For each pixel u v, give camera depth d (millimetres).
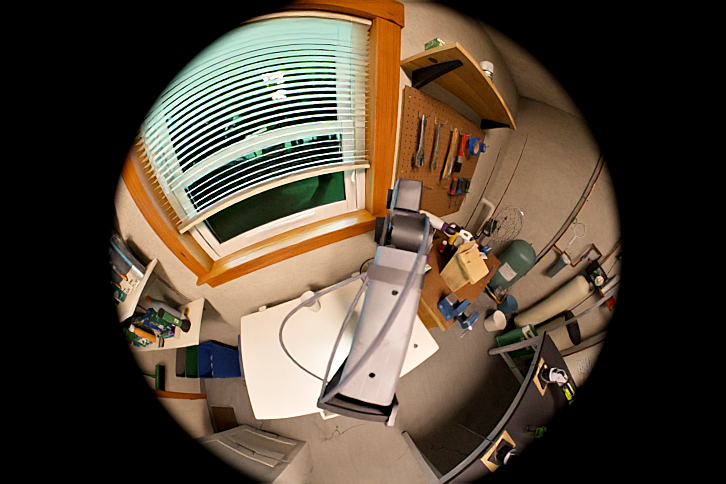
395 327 114
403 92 247
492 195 1134
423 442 335
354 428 507
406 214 212
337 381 103
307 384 336
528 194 704
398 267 134
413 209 208
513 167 747
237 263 369
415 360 416
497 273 1067
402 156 422
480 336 1026
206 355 476
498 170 904
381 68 167
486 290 1141
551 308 466
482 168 740
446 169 510
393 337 110
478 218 1437
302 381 341
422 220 155
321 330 511
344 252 680
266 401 237
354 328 525
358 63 160
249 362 341
